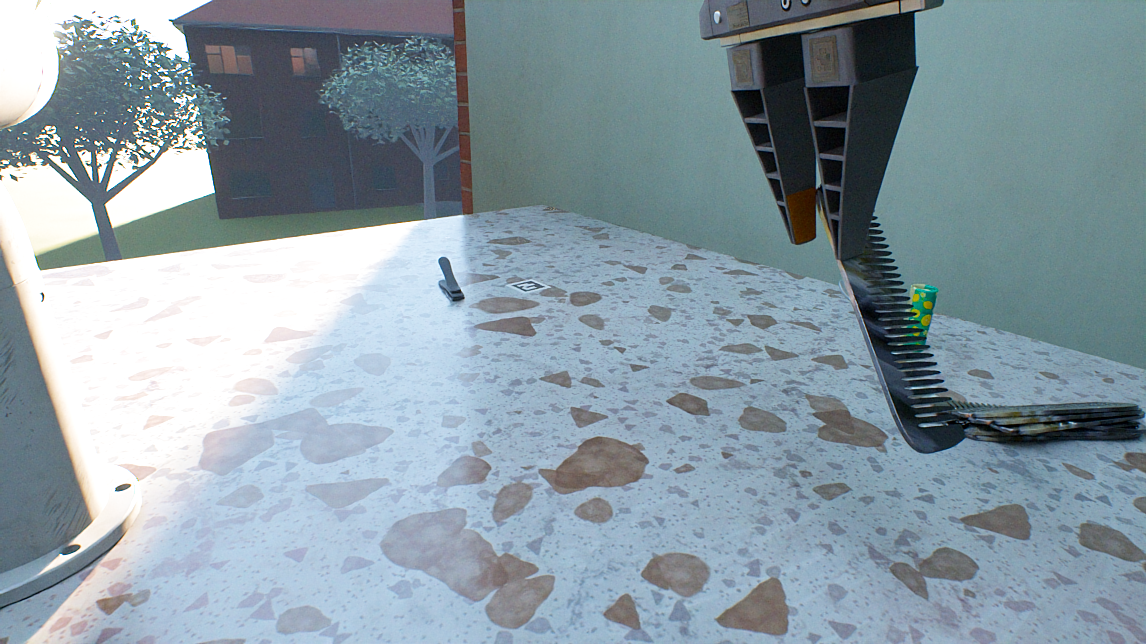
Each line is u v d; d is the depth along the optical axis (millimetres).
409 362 586
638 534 372
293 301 734
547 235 1066
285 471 423
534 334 657
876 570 349
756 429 488
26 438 315
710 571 346
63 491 336
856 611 322
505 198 1579
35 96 347
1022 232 746
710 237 1107
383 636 301
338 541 361
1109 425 483
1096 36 657
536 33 1346
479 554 354
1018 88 718
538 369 579
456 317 697
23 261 311
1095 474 441
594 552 357
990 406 521
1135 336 687
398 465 432
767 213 1007
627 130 1204
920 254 841
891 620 317
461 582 334
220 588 326
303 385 539
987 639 307
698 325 691
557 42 1301
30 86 338
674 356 613
